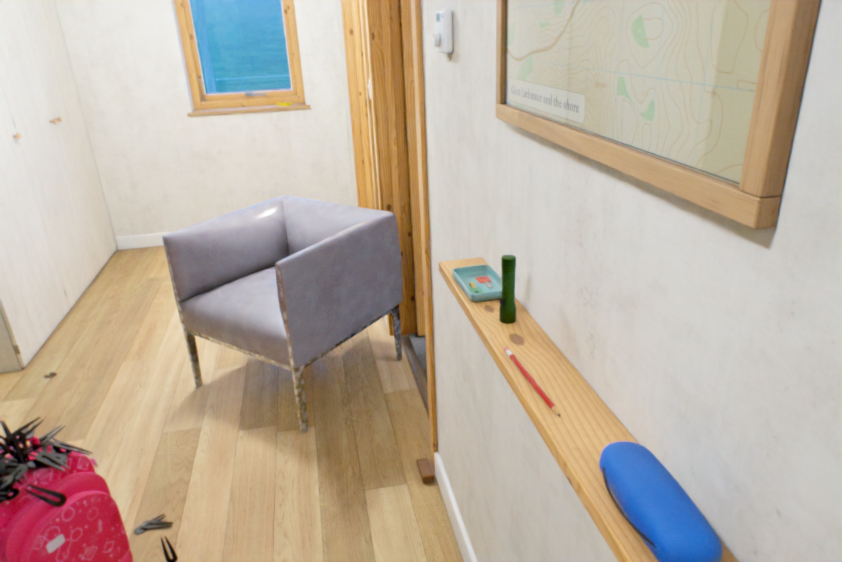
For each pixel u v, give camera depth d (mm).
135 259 4315
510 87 946
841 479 420
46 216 3368
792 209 435
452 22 1266
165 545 1895
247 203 4601
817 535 447
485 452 1431
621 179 666
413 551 1834
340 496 2061
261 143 4455
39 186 3325
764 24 427
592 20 667
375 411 2506
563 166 811
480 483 1521
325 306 2324
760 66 422
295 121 4444
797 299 440
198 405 2598
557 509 990
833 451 424
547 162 863
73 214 3755
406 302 3045
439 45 1309
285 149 4506
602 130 673
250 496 2078
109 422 2509
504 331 950
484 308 1029
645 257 636
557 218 851
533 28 830
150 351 3057
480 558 1625
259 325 2315
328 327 2364
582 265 789
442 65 1403
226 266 2596
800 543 465
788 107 414
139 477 2190
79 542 1603
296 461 2237
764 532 504
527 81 874
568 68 739
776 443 478
